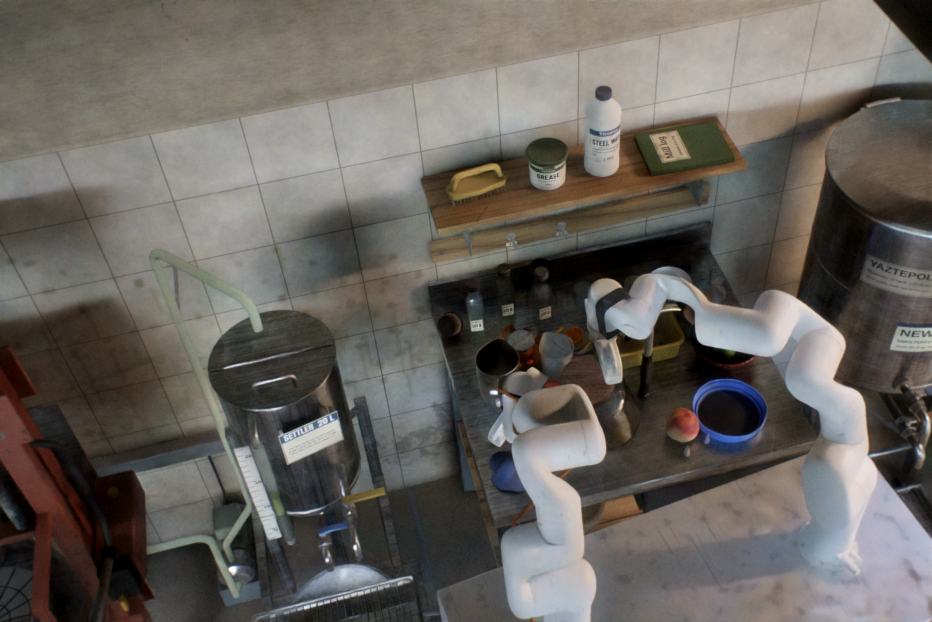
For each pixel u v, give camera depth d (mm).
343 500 2331
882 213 2501
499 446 2533
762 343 2057
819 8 2622
